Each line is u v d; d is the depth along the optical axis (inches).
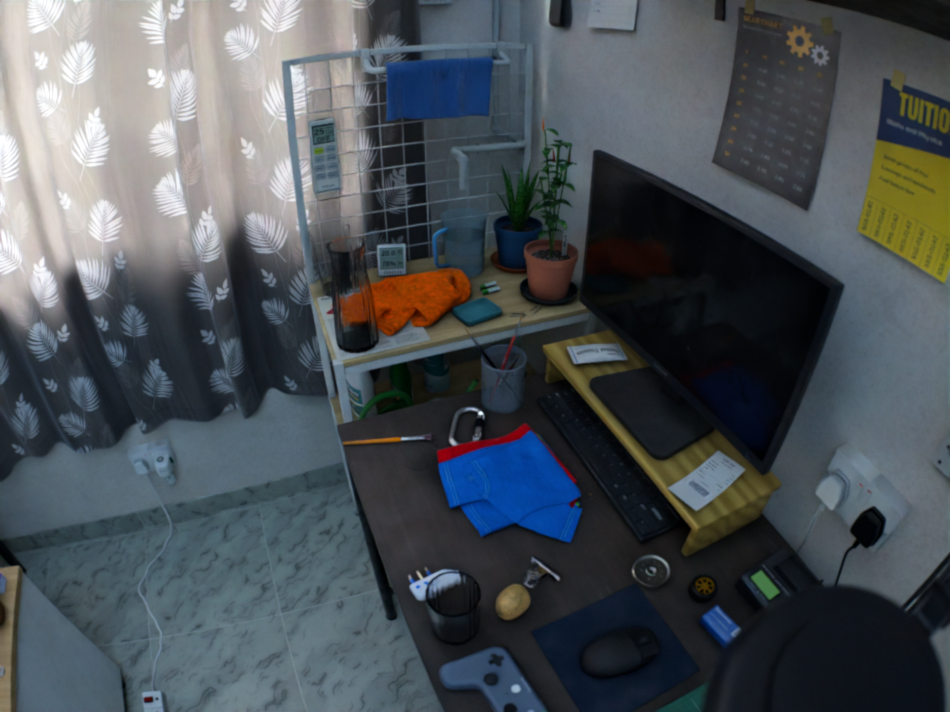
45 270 38.80
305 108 42.28
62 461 53.83
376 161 49.75
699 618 26.71
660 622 26.66
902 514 21.18
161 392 53.78
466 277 47.08
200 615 54.87
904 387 21.50
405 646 54.04
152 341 49.31
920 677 7.22
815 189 24.23
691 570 29.37
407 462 36.80
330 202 47.27
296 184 42.78
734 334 26.81
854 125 20.32
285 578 60.35
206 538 64.12
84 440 50.63
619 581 29.14
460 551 31.11
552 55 43.99
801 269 21.50
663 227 29.96
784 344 23.61
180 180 40.72
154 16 32.01
